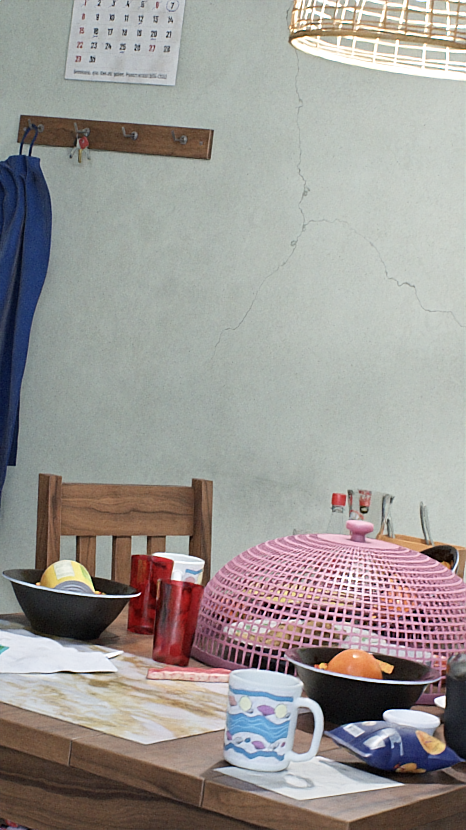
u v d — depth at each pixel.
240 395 4.111
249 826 2.130
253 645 2.695
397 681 2.419
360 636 2.659
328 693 2.450
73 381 4.351
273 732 2.160
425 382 3.875
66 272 4.367
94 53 4.326
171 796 2.128
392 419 3.914
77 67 4.351
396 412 3.910
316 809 2.038
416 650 2.671
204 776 2.116
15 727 2.248
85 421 4.331
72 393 4.352
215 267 4.151
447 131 3.857
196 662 2.761
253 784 2.110
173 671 2.613
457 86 3.846
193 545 3.741
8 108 4.468
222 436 4.134
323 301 4.006
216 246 4.150
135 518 3.627
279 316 4.062
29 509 4.414
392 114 3.925
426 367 3.875
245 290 4.109
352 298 3.969
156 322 4.232
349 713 2.454
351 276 3.971
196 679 2.617
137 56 4.261
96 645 2.778
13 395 4.356
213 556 4.142
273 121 4.078
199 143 4.159
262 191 4.090
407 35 2.652
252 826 2.128
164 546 3.689
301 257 4.036
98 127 4.307
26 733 2.239
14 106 4.458
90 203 4.334
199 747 2.248
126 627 2.964
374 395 3.938
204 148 4.153
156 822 2.198
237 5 4.131
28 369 4.422
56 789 2.276
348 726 2.262
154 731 2.292
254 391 4.093
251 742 2.160
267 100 4.087
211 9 4.167
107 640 2.836
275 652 2.791
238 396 4.114
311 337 4.020
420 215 3.887
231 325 4.127
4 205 4.388
